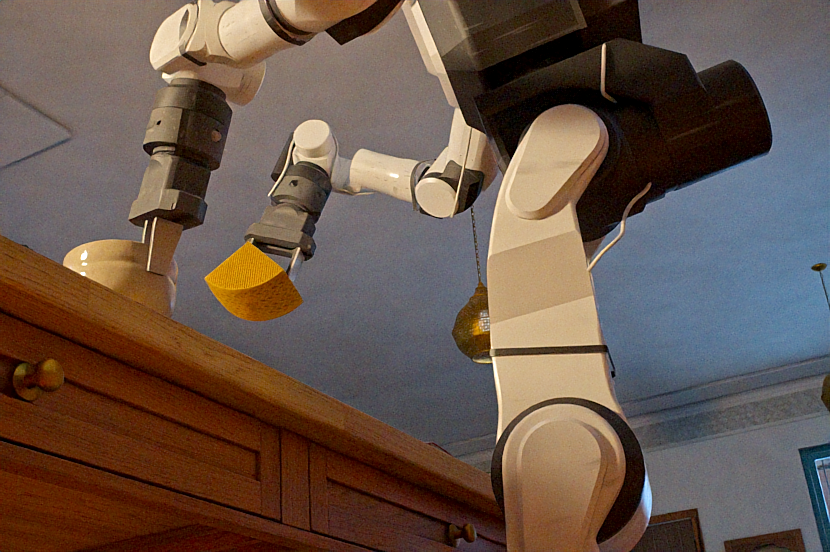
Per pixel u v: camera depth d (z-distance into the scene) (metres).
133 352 1.097
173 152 1.174
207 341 1.174
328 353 6.809
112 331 1.048
